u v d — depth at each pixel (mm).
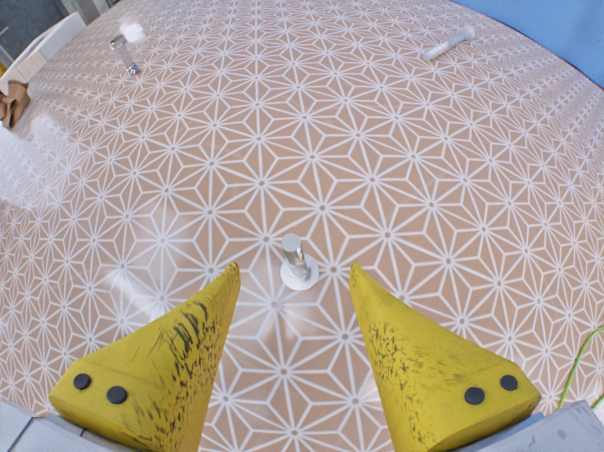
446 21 329
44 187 221
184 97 253
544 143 219
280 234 187
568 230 177
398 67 261
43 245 189
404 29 304
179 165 215
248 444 129
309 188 201
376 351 69
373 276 173
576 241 171
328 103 236
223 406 140
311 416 137
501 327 151
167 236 189
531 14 305
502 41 318
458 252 177
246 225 191
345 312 165
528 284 162
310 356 154
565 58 325
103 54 347
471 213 188
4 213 211
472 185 198
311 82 250
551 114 242
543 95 258
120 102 265
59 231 195
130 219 196
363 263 177
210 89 255
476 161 208
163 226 193
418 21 320
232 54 282
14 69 733
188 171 212
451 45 273
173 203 200
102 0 1857
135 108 255
